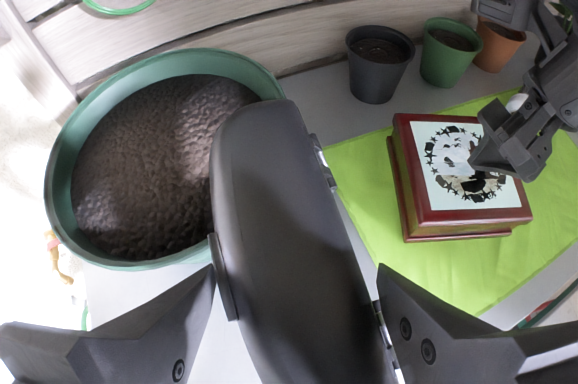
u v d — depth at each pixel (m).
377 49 0.355
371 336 0.104
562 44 0.132
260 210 0.116
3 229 0.511
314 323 0.101
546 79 0.152
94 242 0.219
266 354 0.099
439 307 0.083
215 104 0.274
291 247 0.110
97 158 0.257
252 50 0.384
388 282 0.107
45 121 0.376
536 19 0.140
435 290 0.287
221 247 0.118
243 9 0.324
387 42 0.363
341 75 0.428
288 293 0.104
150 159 0.251
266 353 0.099
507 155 0.157
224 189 0.122
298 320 0.101
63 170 0.243
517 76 0.424
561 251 0.289
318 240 0.113
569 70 0.131
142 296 0.302
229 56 0.274
